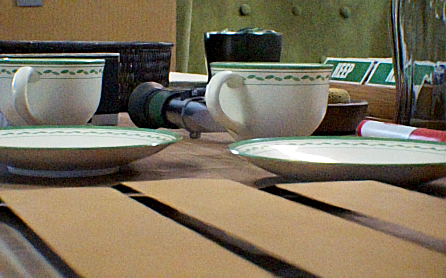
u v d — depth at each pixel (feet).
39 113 2.403
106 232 1.070
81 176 1.900
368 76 3.476
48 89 2.388
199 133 2.666
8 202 1.264
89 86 2.445
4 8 5.711
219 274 0.886
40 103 2.393
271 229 1.100
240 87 2.205
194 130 2.628
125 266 0.913
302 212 1.215
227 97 2.233
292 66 2.177
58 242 1.019
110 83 2.895
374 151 1.979
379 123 2.560
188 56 7.614
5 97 2.424
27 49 3.406
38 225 1.110
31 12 5.766
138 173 1.957
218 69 2.243
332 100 2.800
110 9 5.925
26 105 2.318
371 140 2.019
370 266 0.925
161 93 2.761
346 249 0.998
